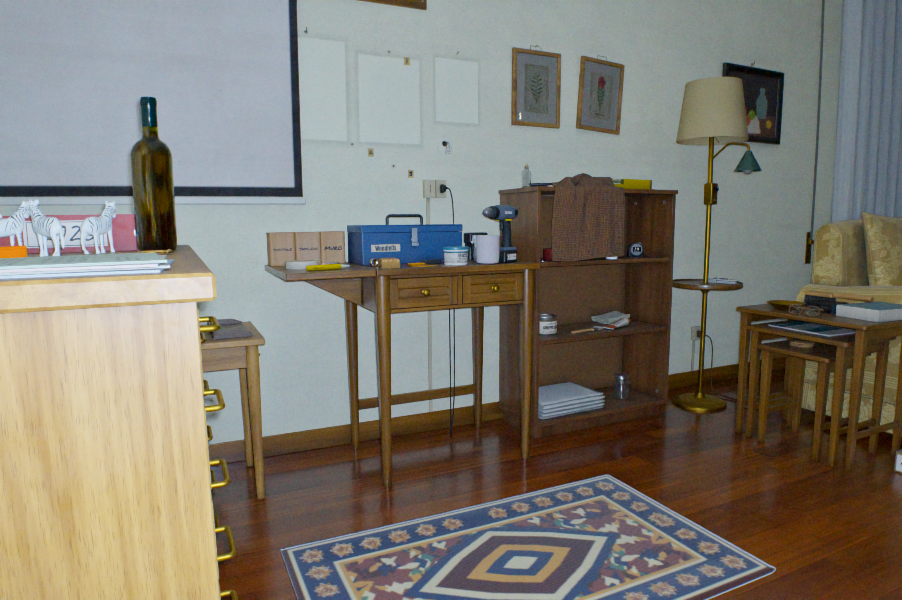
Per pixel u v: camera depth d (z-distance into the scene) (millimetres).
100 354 597
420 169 2469
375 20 2314
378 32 2325
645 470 2176
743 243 3342
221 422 2251
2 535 577
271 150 2167
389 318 1986
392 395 2472
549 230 2741
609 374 2998
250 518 1840
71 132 1893
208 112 2061
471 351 2675
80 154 1912
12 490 577
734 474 2125
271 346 2298
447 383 2643
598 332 2606
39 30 1819
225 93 2077
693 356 3267
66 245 1165
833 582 1461
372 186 2391
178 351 629
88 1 1865
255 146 2142
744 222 3326
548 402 2531
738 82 2655
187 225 2119
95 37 1887
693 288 2764
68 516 601
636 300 2900
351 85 2306
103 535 618
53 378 582
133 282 589
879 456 2250
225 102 2081
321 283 2084
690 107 2719
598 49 2771
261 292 2257
